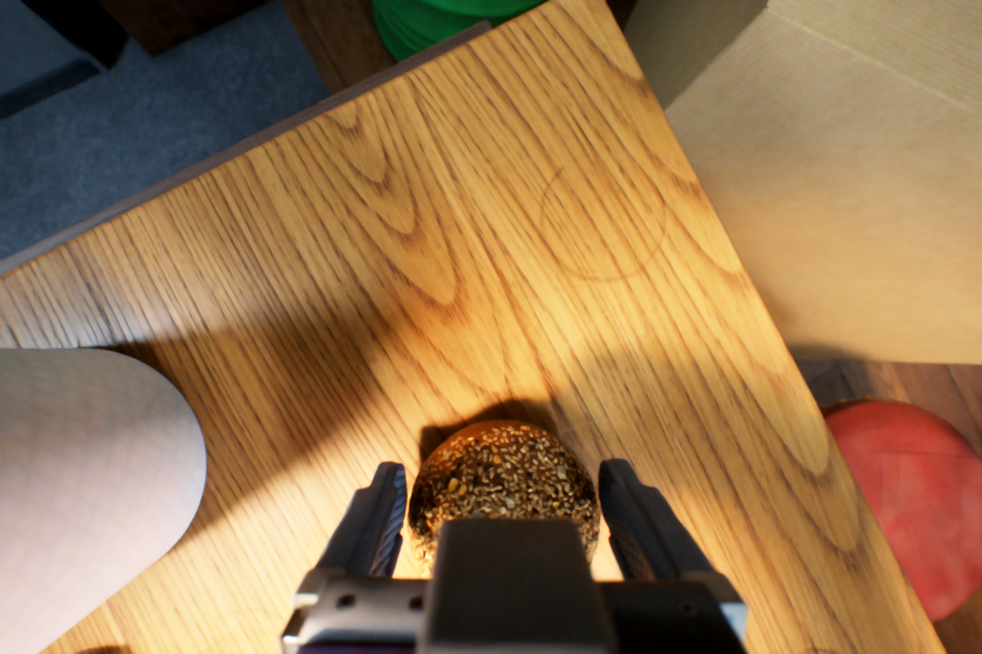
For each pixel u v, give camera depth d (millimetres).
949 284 674
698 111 547
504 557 82
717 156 612
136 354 219
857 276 758
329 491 224
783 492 239
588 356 233
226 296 222
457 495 173
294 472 224
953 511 577
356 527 142
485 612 70
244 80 1269
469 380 229
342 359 225
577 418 232
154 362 220
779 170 588
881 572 242
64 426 147
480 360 229
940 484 576
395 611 97
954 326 784
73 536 139
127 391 187
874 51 405
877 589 242
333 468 225
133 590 219
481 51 230
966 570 578
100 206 1243
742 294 238
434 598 74
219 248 222
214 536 221
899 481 573
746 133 550
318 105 258
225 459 222
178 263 221
